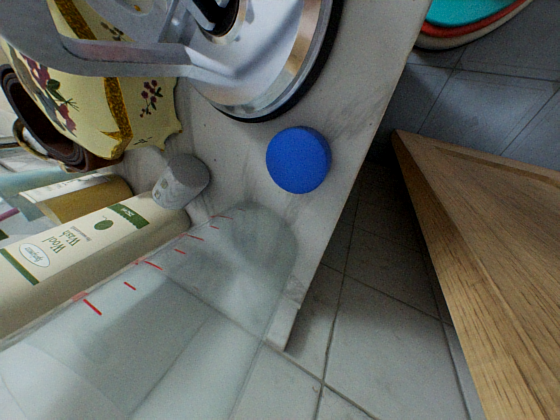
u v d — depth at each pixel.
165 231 0.212
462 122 0.678
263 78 0.094
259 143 0.141
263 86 0.096
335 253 0.339
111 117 0.121
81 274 0.153
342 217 0.442
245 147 0.149
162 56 0.095
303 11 0.075
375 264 0.332
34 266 0.141
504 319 0.099
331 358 0.204
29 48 0.061
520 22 0.527
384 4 0.079
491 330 0.103
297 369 0.192
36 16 0.055
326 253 0.336
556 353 0.083
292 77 0.093
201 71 0.108
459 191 0.247
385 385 0.192
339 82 0.100
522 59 0.555
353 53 0.092
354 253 0.347
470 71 0.611
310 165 0.112
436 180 0.269
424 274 0.330
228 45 0.094
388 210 0.507
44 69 0.107
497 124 0.641
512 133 0.636
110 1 0.090
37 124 0.216
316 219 0.152
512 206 0.278
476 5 0.461
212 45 0.098
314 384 0.184
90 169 0.217
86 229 0.175
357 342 0.222
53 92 0.114
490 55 0.578
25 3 0.051
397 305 0.271
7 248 0.149
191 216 0.240
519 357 0.087
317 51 0.089
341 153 0.117
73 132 0.133
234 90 0.104
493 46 0.567
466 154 0.541
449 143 0.692
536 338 0.088
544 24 0.512
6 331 0.121
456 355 0.227
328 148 0.113
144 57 0.089
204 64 0.105
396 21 0.080
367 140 0.107
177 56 0.101
